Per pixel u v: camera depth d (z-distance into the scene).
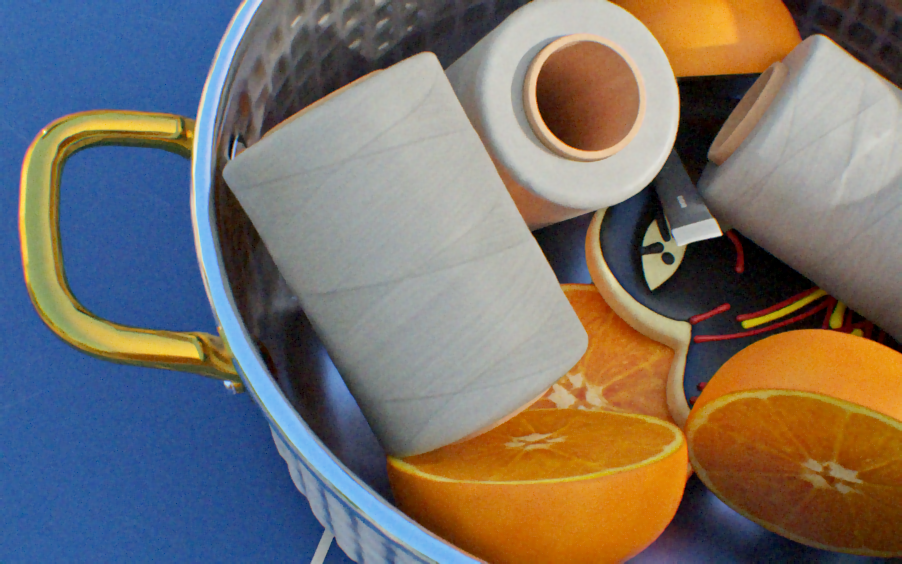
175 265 0.414
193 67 0.450
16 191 0.427
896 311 0.350
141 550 0.371
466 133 0.294
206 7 0.462
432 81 0.289
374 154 0.278
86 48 0.454
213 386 0.395
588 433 0.314
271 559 0.370
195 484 0.381
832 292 0.361
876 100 0.339
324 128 0.276
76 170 0.431
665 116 0.341
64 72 0.449
